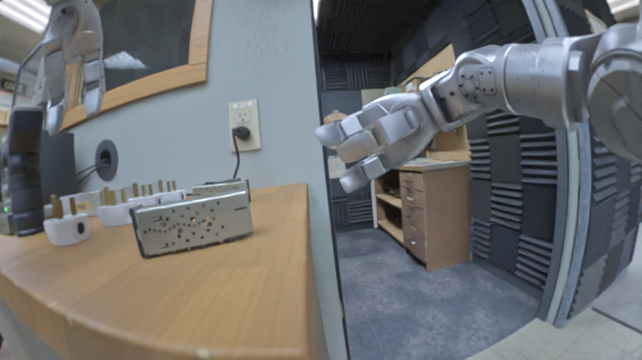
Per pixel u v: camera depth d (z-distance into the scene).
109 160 0.437
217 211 0.125
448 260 1.717
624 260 0.664
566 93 0.095
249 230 0.137
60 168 0.305
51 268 0.055
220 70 0.476
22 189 0.086
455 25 1.490
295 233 0.144
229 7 0.466
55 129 0.110
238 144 0.487
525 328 0.807
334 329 0.547
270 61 0.492
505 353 0.709
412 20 2.134
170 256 0.105
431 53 1.955
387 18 2.103
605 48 0.054
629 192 0.613
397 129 0.224
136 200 0.242
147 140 0.455
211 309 0.061
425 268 1.771
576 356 0.452
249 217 0.137
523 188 1.149
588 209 0.627
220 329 0.051
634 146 0.051
